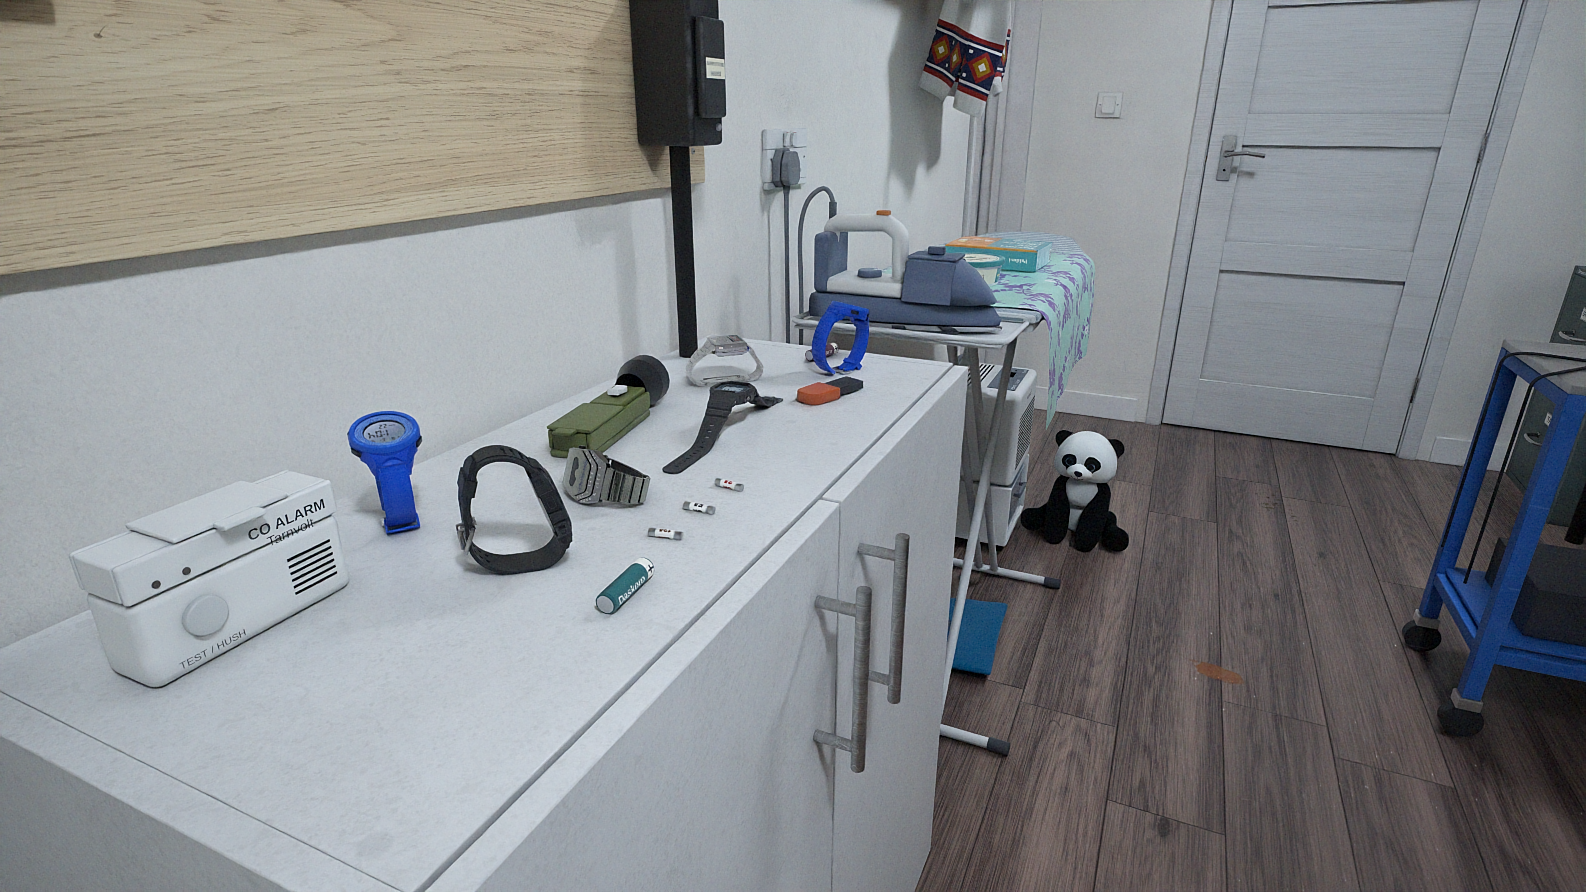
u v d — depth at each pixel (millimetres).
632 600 520
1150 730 1663
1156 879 1339
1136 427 3280
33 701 430
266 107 567
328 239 636
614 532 605
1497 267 2711
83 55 471
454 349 764
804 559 604
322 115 604
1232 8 2779
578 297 912
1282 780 1539
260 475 615
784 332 1414
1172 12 2850
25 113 452
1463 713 1630
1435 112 2660
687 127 911
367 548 582
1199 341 3155
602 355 967
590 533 604
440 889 328
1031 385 2296
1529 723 1685
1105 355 3312
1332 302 2947
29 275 474
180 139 522
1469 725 1633
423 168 690
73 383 501
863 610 620
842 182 1546
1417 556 2323
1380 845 1402
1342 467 2911
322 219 616
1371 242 2842
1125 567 2263
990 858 1376
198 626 446
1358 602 2103
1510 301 2725
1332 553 2338
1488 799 1497
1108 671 1839
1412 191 2750
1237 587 2168
